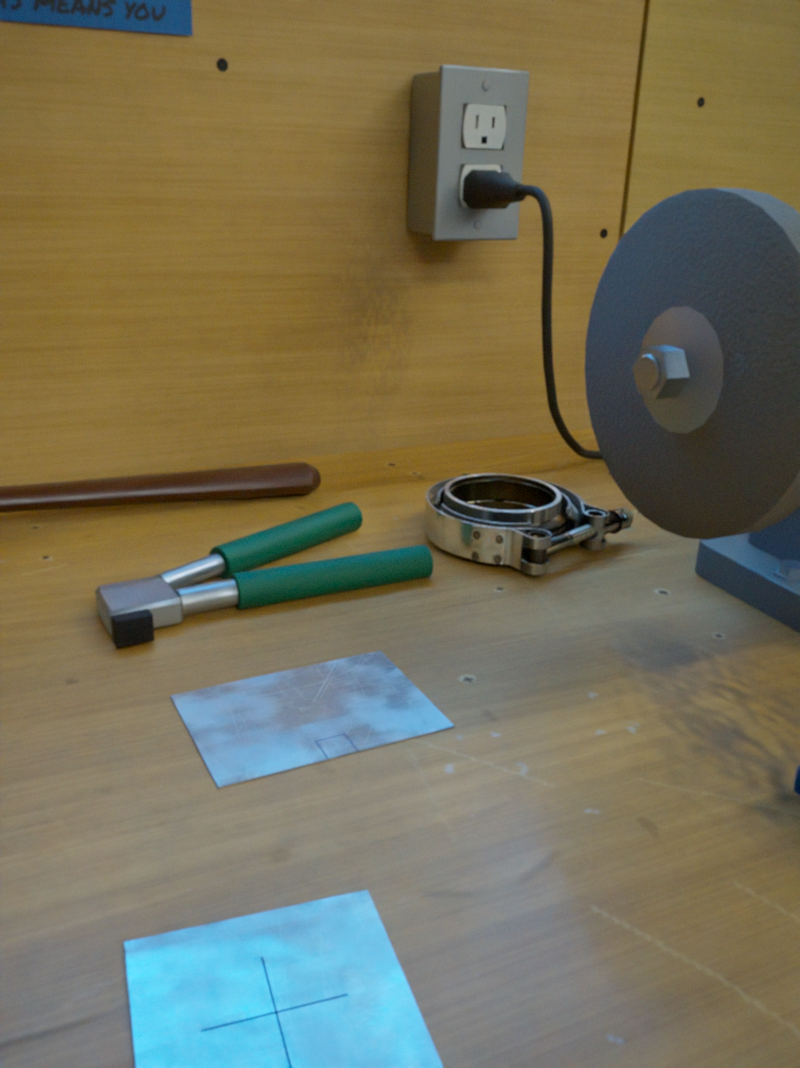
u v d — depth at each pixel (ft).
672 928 0.972
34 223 2.037
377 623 1.580
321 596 1.669
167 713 1.309
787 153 2.800
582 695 1.389
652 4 2.456
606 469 2.408
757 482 1.277
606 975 0.913
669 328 1.383
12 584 1.674
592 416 1.592
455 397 2.620
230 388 2.344
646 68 2.512
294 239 2.283
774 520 1.323
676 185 2.677
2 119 1.946
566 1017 0.867
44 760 1.201
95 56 1.977
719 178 2.730
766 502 1.276
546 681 1.422
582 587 1.739
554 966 0.921
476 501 2.030
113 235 2.111
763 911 0.998
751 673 1.465
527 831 1.104
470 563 1.825
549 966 0.921
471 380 2.623
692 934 0.965
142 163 2.085
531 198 2.508
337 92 2.206
